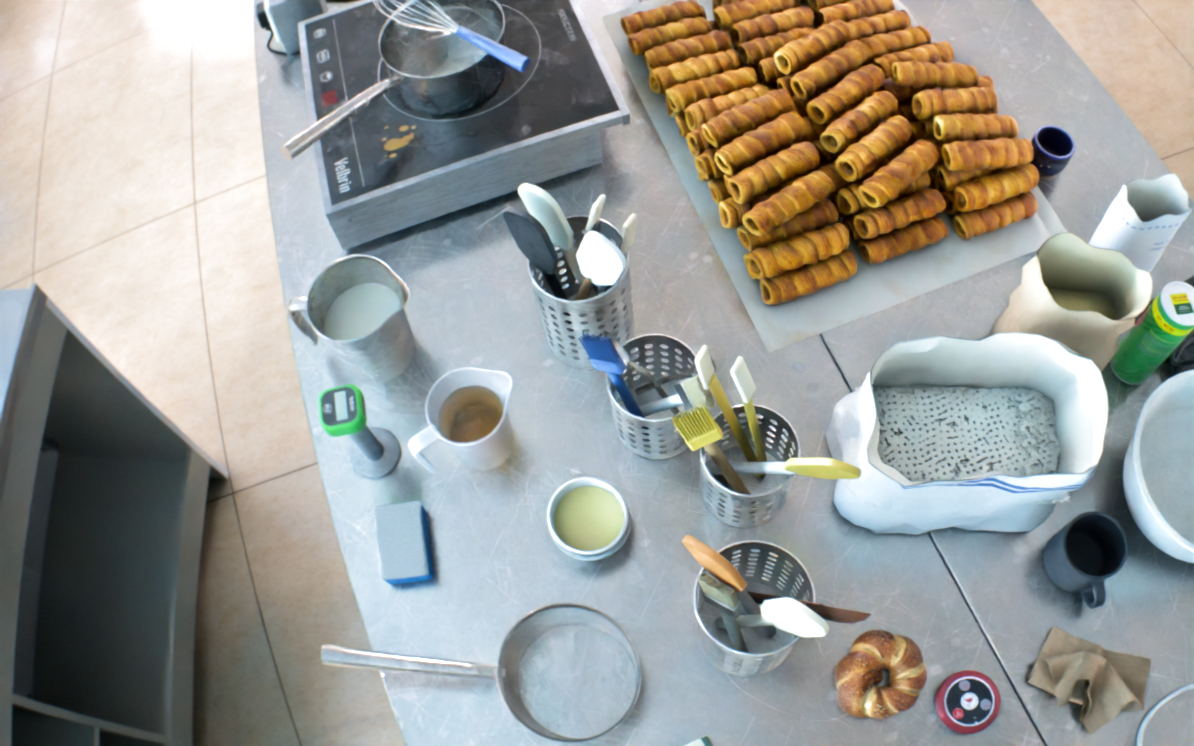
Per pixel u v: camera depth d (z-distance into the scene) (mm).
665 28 1435
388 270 1089
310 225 1264
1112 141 1531
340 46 1322
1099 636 1089
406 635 989
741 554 971
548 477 1121
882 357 1051
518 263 1274
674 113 1415
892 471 978
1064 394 1123
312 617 1725
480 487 1101
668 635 1038
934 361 1112
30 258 2044
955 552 1132
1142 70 2894
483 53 1332
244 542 1780
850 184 1326
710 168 1307
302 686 1640
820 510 1143
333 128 1121
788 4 1500
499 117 1277
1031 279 1132
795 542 1117
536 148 1271
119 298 2034
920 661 1026
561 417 1165
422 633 994
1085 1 3043
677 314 1263
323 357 1160
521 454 1132
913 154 1294
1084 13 3006
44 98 2349
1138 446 1093
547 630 1016
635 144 1406
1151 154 1528
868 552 1121
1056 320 1116
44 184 2179
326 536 1825
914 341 1057
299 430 1942
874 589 1096
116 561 1584
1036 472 1098
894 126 1313
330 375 1148
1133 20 3028
